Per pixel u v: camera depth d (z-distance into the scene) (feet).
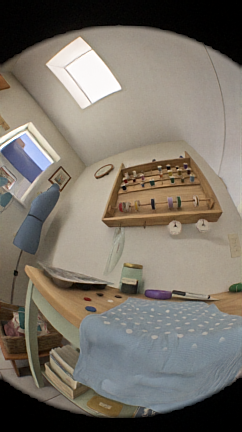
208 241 1.079
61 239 2.548
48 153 3.304
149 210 1.794
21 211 2.318
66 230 2.651
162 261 1.272
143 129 3.059
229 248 0.844
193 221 1.279
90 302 0.508
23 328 0.390
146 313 0.406
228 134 1.471
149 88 1.293
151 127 2.890
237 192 3.630
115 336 0.182
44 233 3.153
